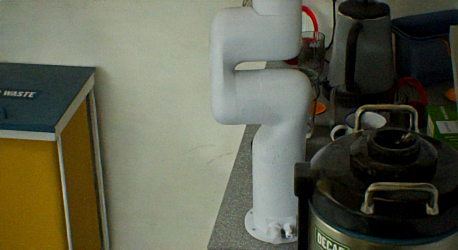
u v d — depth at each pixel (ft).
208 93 8.586
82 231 8.706
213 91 5.108
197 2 8.180
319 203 4.025
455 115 6.322
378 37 6.803
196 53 8.415
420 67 7.203
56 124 7.548
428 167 3.976
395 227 3.832
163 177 9.107
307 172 4.142
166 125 8.824
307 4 8.014
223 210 5.783
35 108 7.773
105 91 8.764
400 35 7.160
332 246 4.032
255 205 5.492
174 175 9.074
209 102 8.628
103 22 8.429
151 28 8.375
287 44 5.042
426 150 4.055
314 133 6.651
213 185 9.051
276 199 5.365
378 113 6.342
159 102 8.719
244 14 5.037
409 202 3.834
